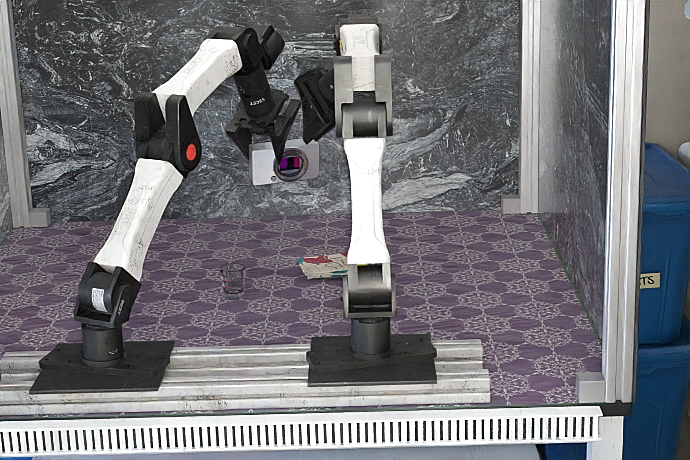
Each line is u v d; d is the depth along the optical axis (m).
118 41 2.923
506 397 2.018
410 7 2.898
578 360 2.150
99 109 2.967
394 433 1.969
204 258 2.741
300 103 2.422
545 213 2.865
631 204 1.897
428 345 2.083
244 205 3.030
